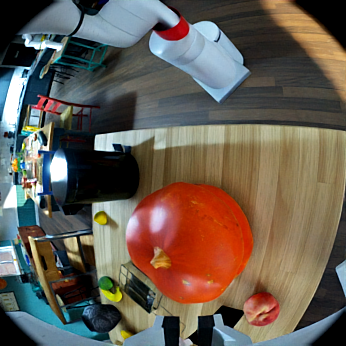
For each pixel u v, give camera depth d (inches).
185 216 11.50
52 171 21.31
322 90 34.76
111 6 6.89
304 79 37.54
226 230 11.00
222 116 53.87
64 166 18.28
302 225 13.52
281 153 14.71
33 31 4.46
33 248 64.79
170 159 22.08
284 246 14.45
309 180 13.20
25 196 182.04
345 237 32.16
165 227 12.17
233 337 2.74
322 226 12.32
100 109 94.79
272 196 15.31
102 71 96.20
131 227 14.49
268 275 15.17
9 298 78.61
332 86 32.54
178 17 9.03
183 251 11.33
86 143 103.99
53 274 62.04
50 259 63.22
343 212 33.17
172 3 63.41
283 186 14.69
